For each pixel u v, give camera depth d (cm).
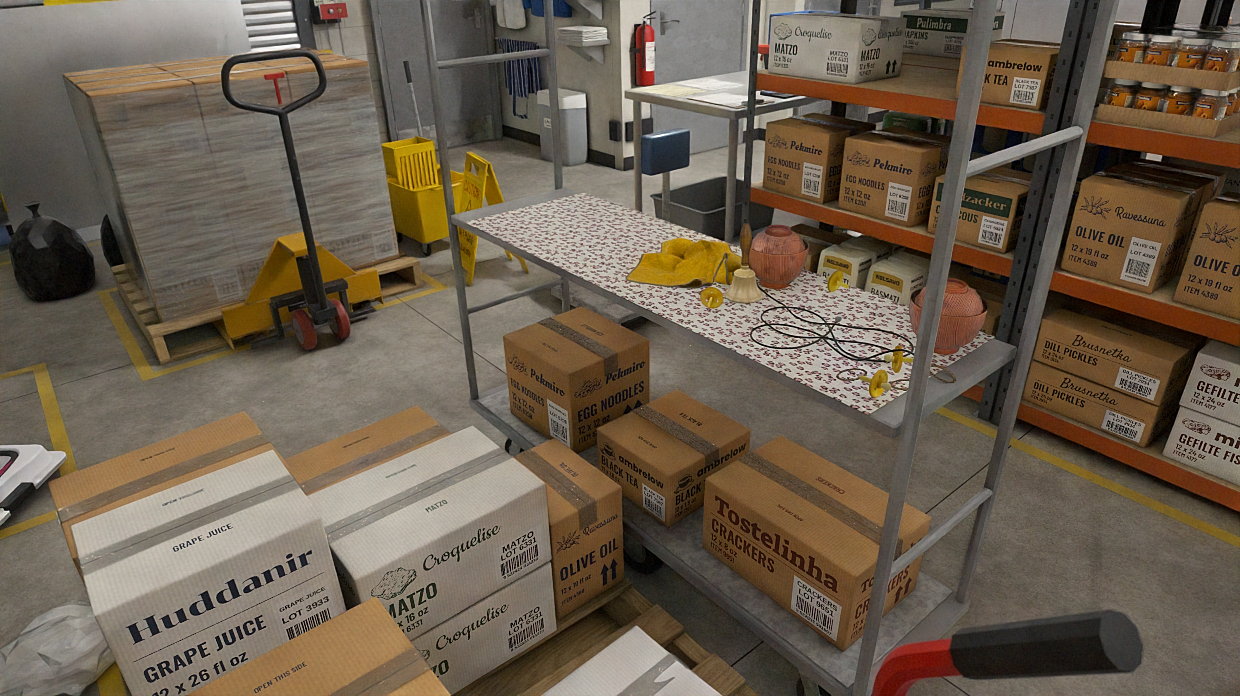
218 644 121.8
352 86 340.6
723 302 161.2
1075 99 216.6
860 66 271.5
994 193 246.1
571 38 538.4
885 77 283.3
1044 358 250.7
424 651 149.6
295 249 310.2
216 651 122.0
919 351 111.4
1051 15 418.8
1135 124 208.9
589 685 145.9
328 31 553.5
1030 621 44.7
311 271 317.1
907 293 283.5
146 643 114.1
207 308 334.2
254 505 128.8
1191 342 230.8
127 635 111.8
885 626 162.0
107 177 319.1
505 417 237.2
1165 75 199.9
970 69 93.0
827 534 156.6
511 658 168.4
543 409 221.9
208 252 326.4
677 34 563.6
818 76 283.4
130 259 348.5
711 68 596.9
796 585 160.6
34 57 436.1
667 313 157.0
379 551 138.7
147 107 293.5
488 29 635.3
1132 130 208.2
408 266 379.4
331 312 320.8
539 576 163.9
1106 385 237.4
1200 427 220.0
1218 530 218.4
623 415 206.9
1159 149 204.6
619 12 525.5
